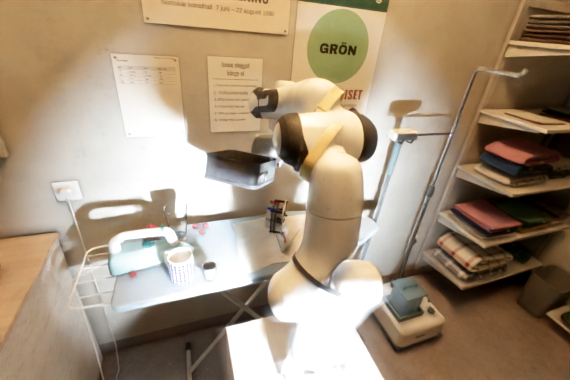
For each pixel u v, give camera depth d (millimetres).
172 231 1048
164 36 979
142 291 952
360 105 1373
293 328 895
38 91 935
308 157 534
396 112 1472
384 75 1343
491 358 1772
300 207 1562
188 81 1072
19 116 950
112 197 1186
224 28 1025
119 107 1037
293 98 652
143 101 1050
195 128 1165
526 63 1614
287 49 1138
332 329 630
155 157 1167
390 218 1871
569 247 2051
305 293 552
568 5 1489
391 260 2110
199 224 1282
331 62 1221
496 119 1574
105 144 1080
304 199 1544
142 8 919
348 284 586
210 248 1156
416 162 1700
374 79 1336
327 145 536
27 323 918
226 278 1030
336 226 518
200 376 1537
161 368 1554
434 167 1776
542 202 2052
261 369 781
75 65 935
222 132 1212
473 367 1713
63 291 1183
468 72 1505
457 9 1306
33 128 979
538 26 1364
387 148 1569
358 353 844
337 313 589
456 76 1490
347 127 561
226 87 1126
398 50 1305
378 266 2090
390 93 1403
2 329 804
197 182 1284
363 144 572
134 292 946
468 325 1963
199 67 1062
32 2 831
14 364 838
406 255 1801
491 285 2309
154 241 1055
